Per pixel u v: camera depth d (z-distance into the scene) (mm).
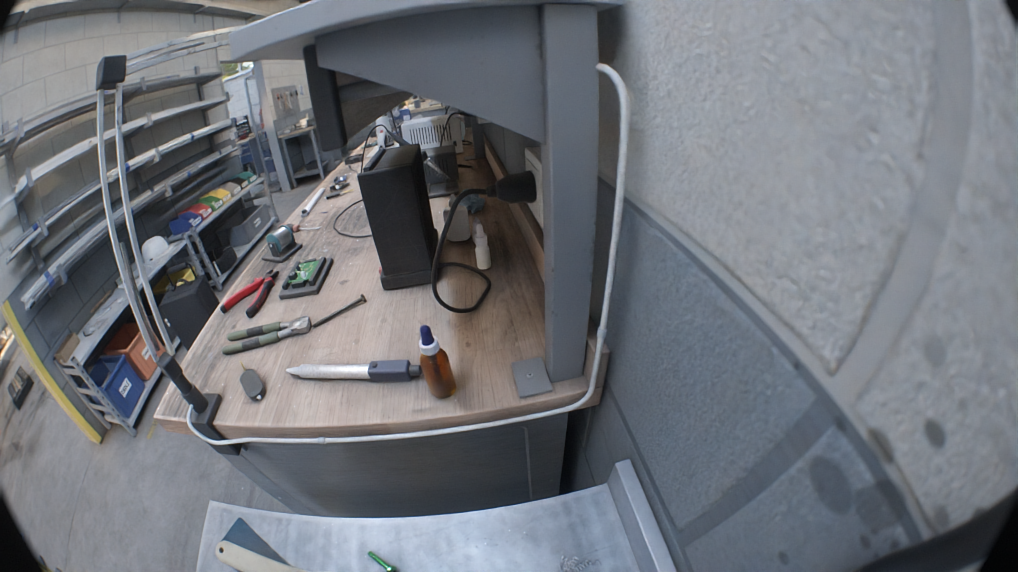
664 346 239
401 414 359
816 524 82
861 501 62
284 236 695
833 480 81
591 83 223
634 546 258
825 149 87
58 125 595
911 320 56
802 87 89
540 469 539
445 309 520
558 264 300
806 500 93
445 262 638
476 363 424
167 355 280
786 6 79
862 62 58
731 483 155
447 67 211
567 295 321
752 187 133
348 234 783
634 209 262
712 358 180
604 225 326
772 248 127
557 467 547
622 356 324
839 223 87
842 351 88
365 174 460
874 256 73
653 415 264
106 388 856
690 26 141
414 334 475
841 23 59
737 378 157
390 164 486
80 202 937
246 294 577
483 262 599
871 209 72
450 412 361
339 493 509
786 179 111
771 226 125
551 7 190
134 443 923
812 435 100
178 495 794
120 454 820
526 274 587
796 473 105
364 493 515
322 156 5032
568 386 383
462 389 389
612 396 366
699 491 189
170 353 281
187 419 288
